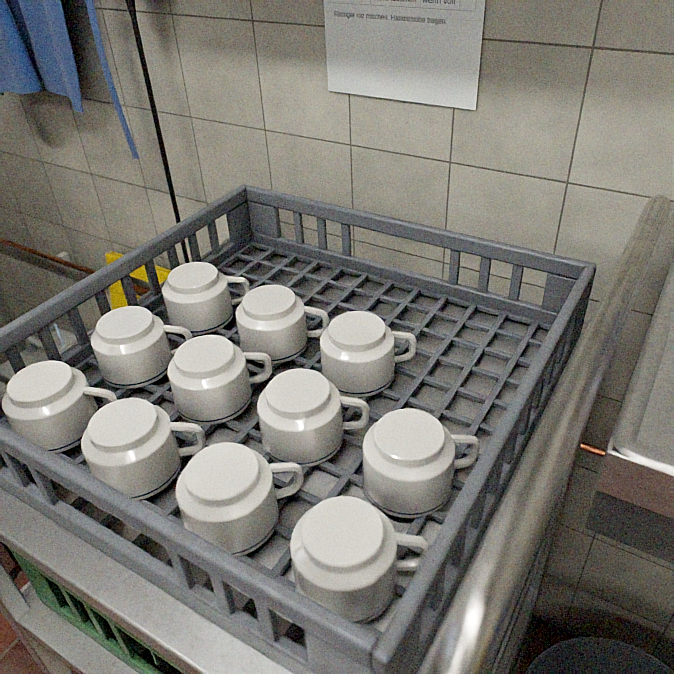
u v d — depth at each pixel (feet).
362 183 2.933
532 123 2.371
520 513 1.043
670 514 1.539
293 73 2.806
